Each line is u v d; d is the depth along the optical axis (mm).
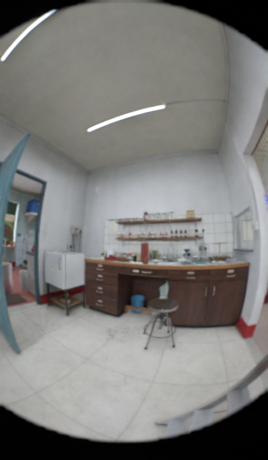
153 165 2348
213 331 1003
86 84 955
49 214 2030
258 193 897
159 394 346
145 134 1845
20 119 1228
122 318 1607
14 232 3809
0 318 664
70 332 1130
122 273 1675
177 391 341
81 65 687
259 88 263
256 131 631
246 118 658
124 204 2464
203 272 1253
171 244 1998
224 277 1133
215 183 1829
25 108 1071
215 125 1366
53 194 2109
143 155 2418
